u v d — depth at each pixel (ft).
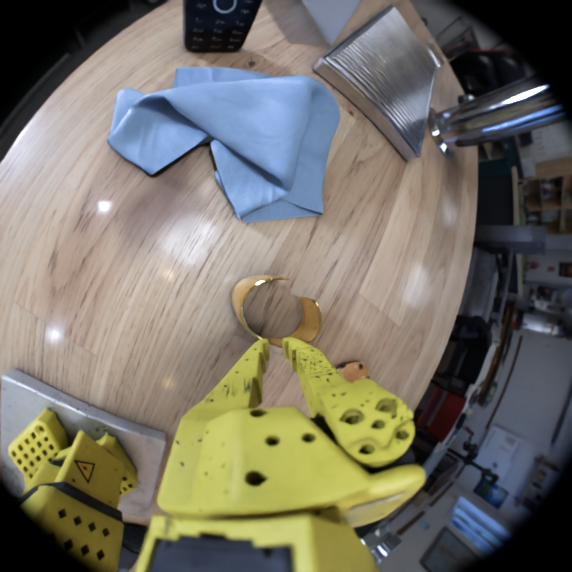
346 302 0.679
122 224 0.400
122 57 0.279
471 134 0.670
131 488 0.354
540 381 7.239
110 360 0.419
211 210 0.483
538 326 13.090
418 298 0.859
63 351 0.356
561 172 4.387
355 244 0.665
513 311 7.108
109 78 0.284
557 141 4.043
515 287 5.273
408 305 0.829
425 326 0.925
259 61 0.439
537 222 7.227
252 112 0.401
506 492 5.722
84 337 0.384
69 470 0.181
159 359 0.475
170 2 0.273
